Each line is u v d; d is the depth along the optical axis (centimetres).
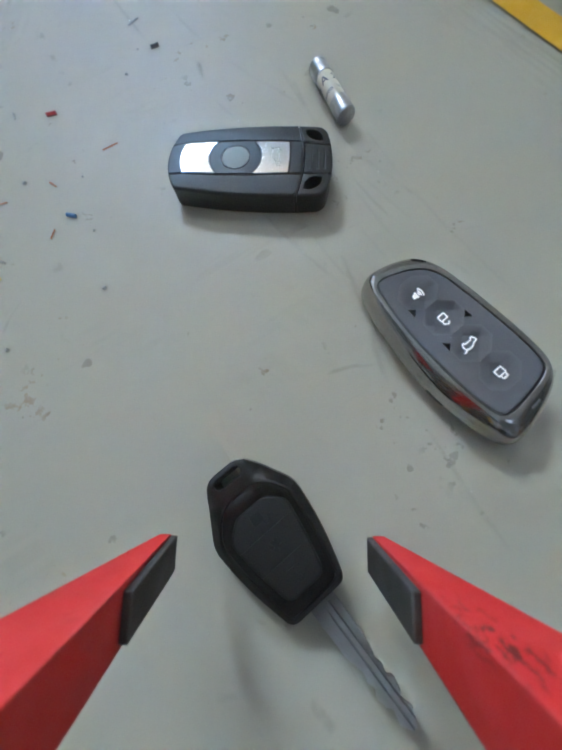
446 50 17.3
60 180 16.4
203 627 11.2
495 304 13.6
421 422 12.5
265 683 10.7
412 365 12.1
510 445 12.1
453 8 18.0
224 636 11.1
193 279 14.6
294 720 10.4
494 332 11.8
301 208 14.8
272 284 14.3
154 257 15.0
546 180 14.9
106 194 16.1
